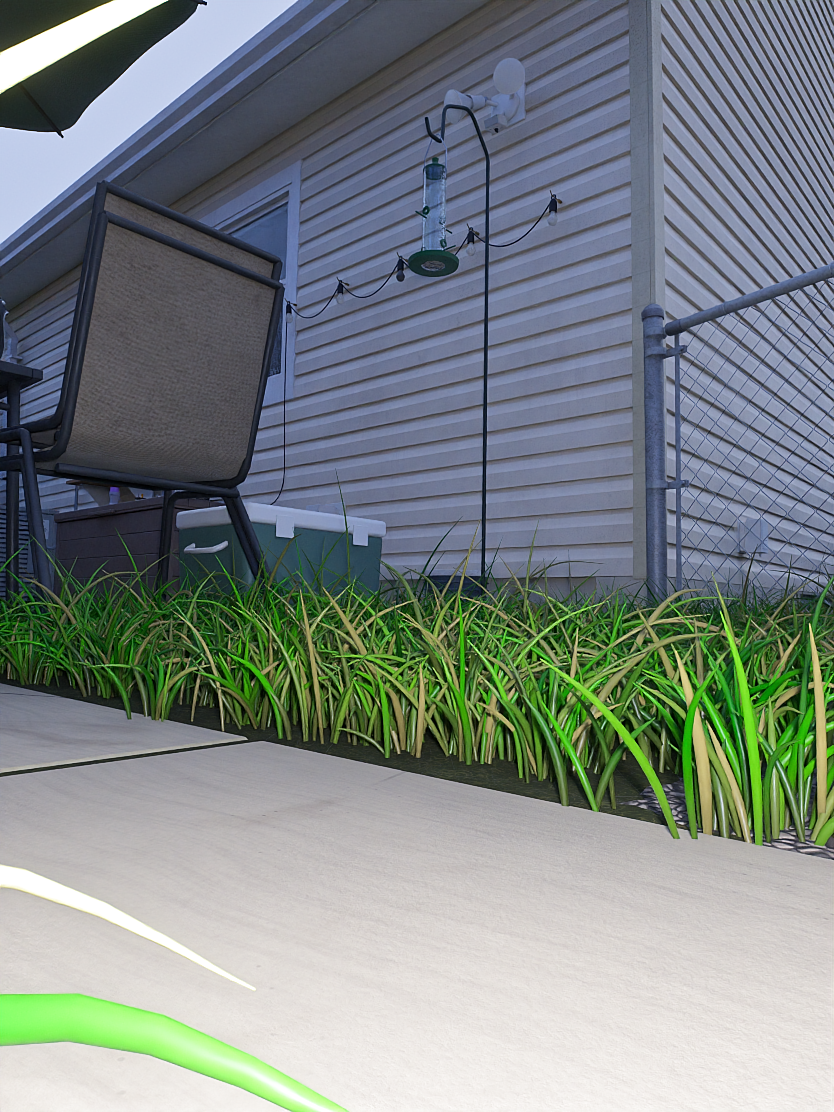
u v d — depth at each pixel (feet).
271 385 12.713
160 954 0.758
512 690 1.876
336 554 7.216
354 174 11.737
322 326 11.999
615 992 0.699
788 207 12.414
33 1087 0.540
